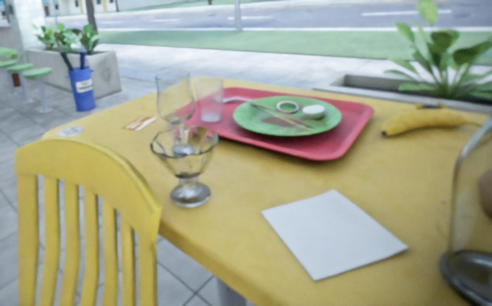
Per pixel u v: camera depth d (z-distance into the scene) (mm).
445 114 618
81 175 562
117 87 3847
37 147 619
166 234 458
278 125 698
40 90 3399
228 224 438
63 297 600
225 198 494
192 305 1105
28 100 3894
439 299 307
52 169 605
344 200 448
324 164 552
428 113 626
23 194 645
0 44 6448
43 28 4607
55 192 610
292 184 508
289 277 347
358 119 691
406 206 431
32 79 5174
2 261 1404
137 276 1249
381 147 583
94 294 555
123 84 4191
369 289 324
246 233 418
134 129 796
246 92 934
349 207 433
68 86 4140
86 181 555
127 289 482
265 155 605
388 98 1449
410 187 467
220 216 455
